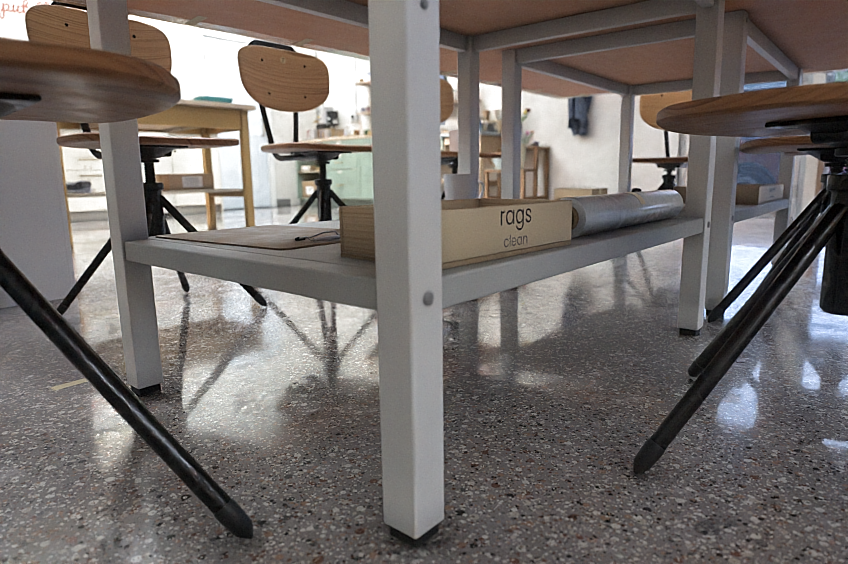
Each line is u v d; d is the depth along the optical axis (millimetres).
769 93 549
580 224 821
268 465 713
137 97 532
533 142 5765
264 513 609
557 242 737
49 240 1707
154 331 948
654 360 1094
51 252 1714
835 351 1127
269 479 679
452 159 2373
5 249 1622
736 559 521
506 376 1021
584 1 1226
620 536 561
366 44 1603
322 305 1615
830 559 516
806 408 856
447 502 626
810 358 1087
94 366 534
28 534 571
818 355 1104
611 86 2262
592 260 785
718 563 517
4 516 602
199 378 1031
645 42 1445
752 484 649
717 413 846
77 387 990
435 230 510
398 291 503
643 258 2431
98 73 431
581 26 1324
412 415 516
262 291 1830
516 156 1752
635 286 1824
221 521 549
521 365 1079
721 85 1337
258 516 604
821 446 735
